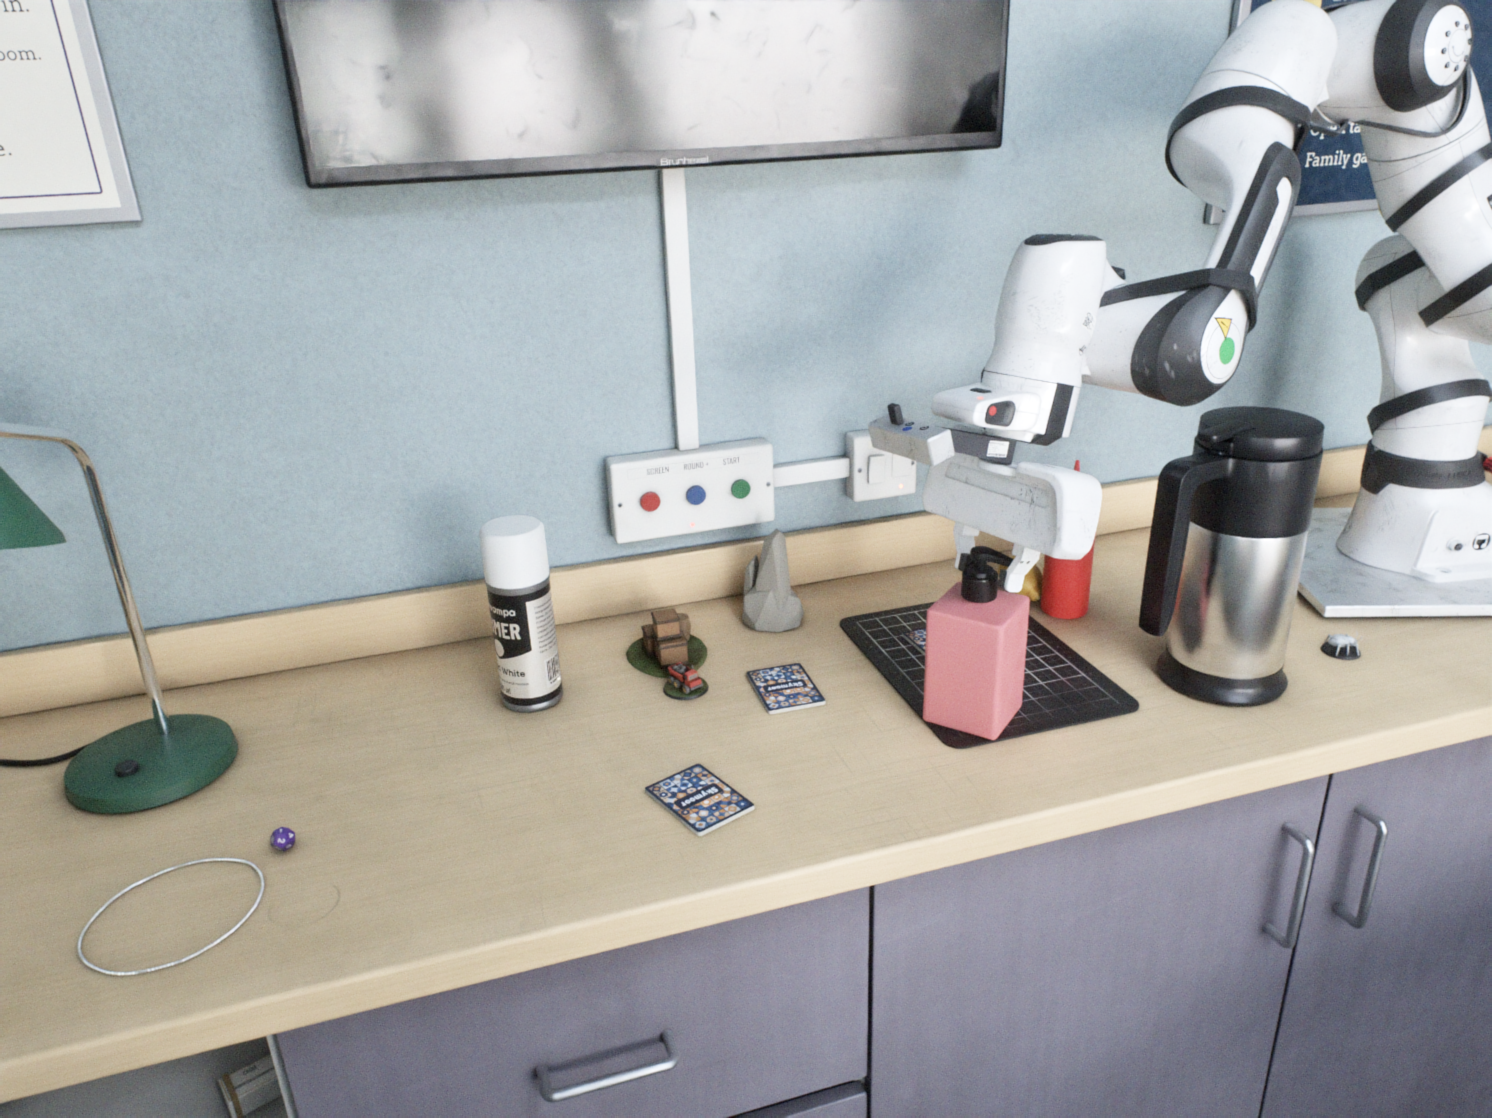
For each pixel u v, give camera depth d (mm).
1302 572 1371
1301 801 1116
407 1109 919
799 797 1010
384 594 1281
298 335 1158
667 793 1016
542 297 1218
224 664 1241
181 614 1230
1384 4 1054
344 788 1049
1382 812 1161
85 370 1111
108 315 1099
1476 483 1326
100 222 1055
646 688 1201
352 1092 896
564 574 1324
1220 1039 1226
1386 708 1115
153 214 1078
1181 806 1027
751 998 990
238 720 1170
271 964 841
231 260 1113
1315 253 1505
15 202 1029
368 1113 909
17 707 1191
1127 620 1309
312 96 1020
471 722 1149
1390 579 1345
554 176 1175
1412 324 1305
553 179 1176
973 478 1058
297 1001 817
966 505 1061
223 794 1047
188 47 1037
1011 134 1311
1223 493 1058
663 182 1192
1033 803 990
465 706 1179
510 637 1127
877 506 1447
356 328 1172
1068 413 994
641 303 1254
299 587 1258
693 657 1253
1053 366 976
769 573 1295
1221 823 1092
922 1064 1093
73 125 1020
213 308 1125
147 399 1138
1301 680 1170
